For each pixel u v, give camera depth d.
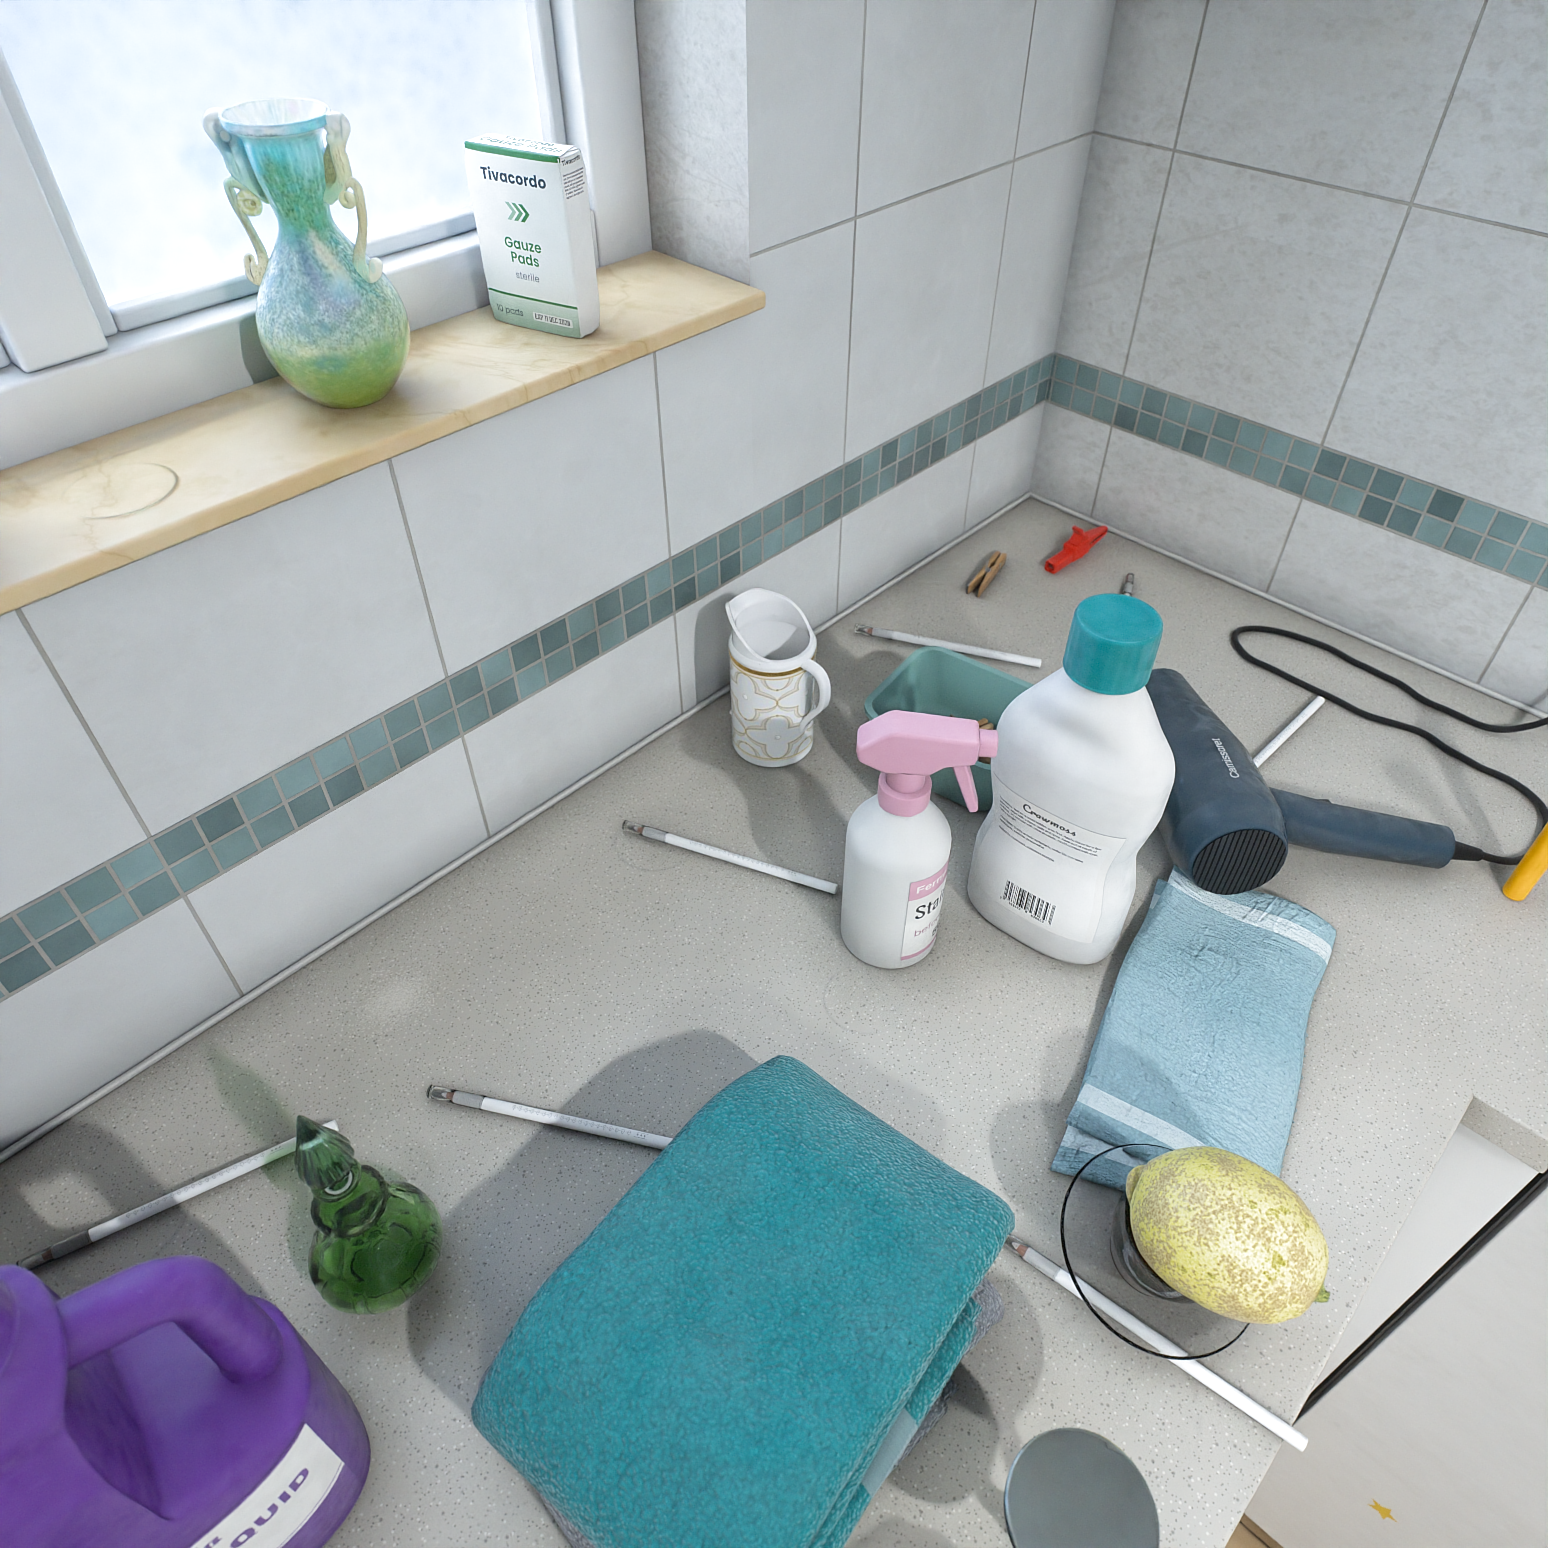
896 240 0.850
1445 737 0.932
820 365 0.857
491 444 0.669
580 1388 0.473
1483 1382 0.827
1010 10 0.818
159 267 0.613
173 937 0.674
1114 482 1.136
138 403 0.606
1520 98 0.756
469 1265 0.613
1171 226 0.965
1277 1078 0.690
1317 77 0.833
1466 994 0.745
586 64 0.701
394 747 0.729
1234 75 0.872
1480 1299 0.786
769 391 0.828
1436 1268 0.803
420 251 0.697
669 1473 0.450
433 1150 0.662
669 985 0.749
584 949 0.770
